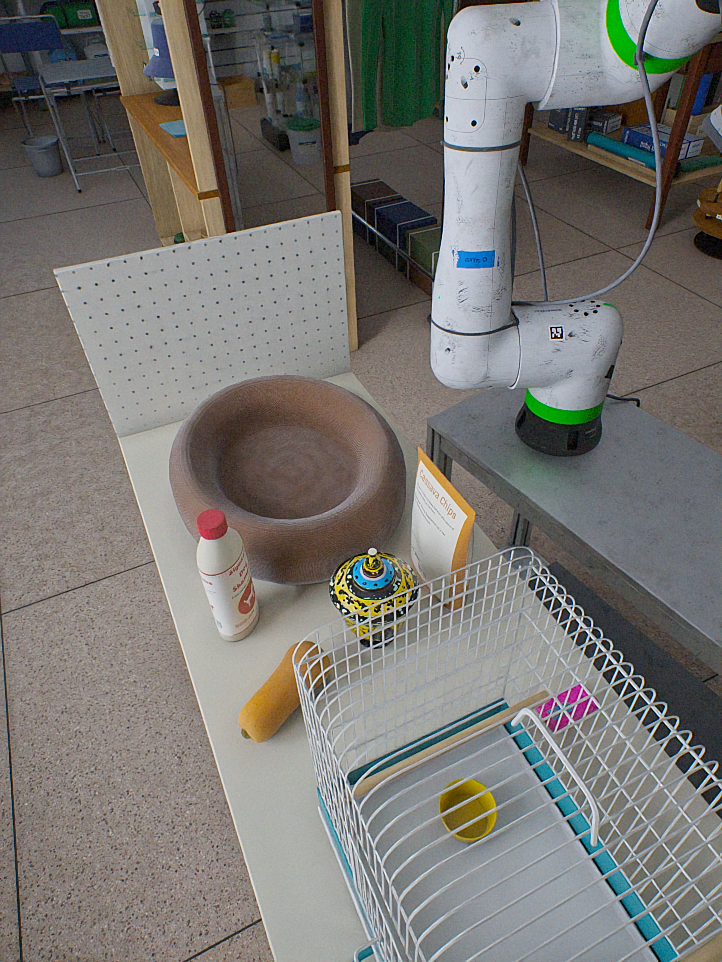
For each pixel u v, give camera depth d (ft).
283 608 2.992
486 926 2.063
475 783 2.291
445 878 2.161
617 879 2.042
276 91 6.583
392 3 7.423
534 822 2.275
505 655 2.778
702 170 11.511
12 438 7.866
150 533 3.360
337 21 6.478
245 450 3.581
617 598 5.892
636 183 13.139
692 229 11.481
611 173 13.594
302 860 2.237
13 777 4.915
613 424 4.021
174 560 3.223
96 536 6.657
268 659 2.802
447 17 8.249
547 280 10.329
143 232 12.218
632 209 12.214
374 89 7.746
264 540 2.865
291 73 6.543
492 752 2.454
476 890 2.134
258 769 2.464
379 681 2.709
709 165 11.566
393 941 1.416
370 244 11.487
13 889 4.383
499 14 2.566
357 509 2.950
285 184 7.182
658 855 2.216
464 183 2.902
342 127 7.114
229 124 6.581
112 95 19.569
